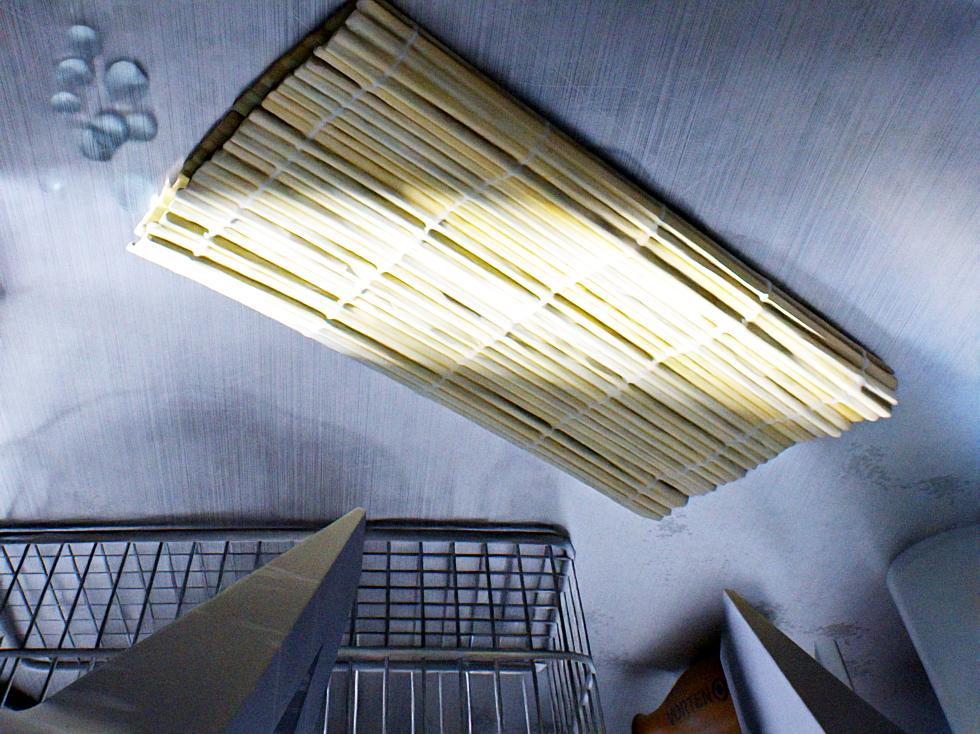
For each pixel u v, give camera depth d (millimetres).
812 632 348
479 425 260
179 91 199
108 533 303
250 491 294
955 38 191
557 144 199
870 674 369
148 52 193
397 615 343
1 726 62
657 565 320
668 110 202
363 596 334
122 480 290
